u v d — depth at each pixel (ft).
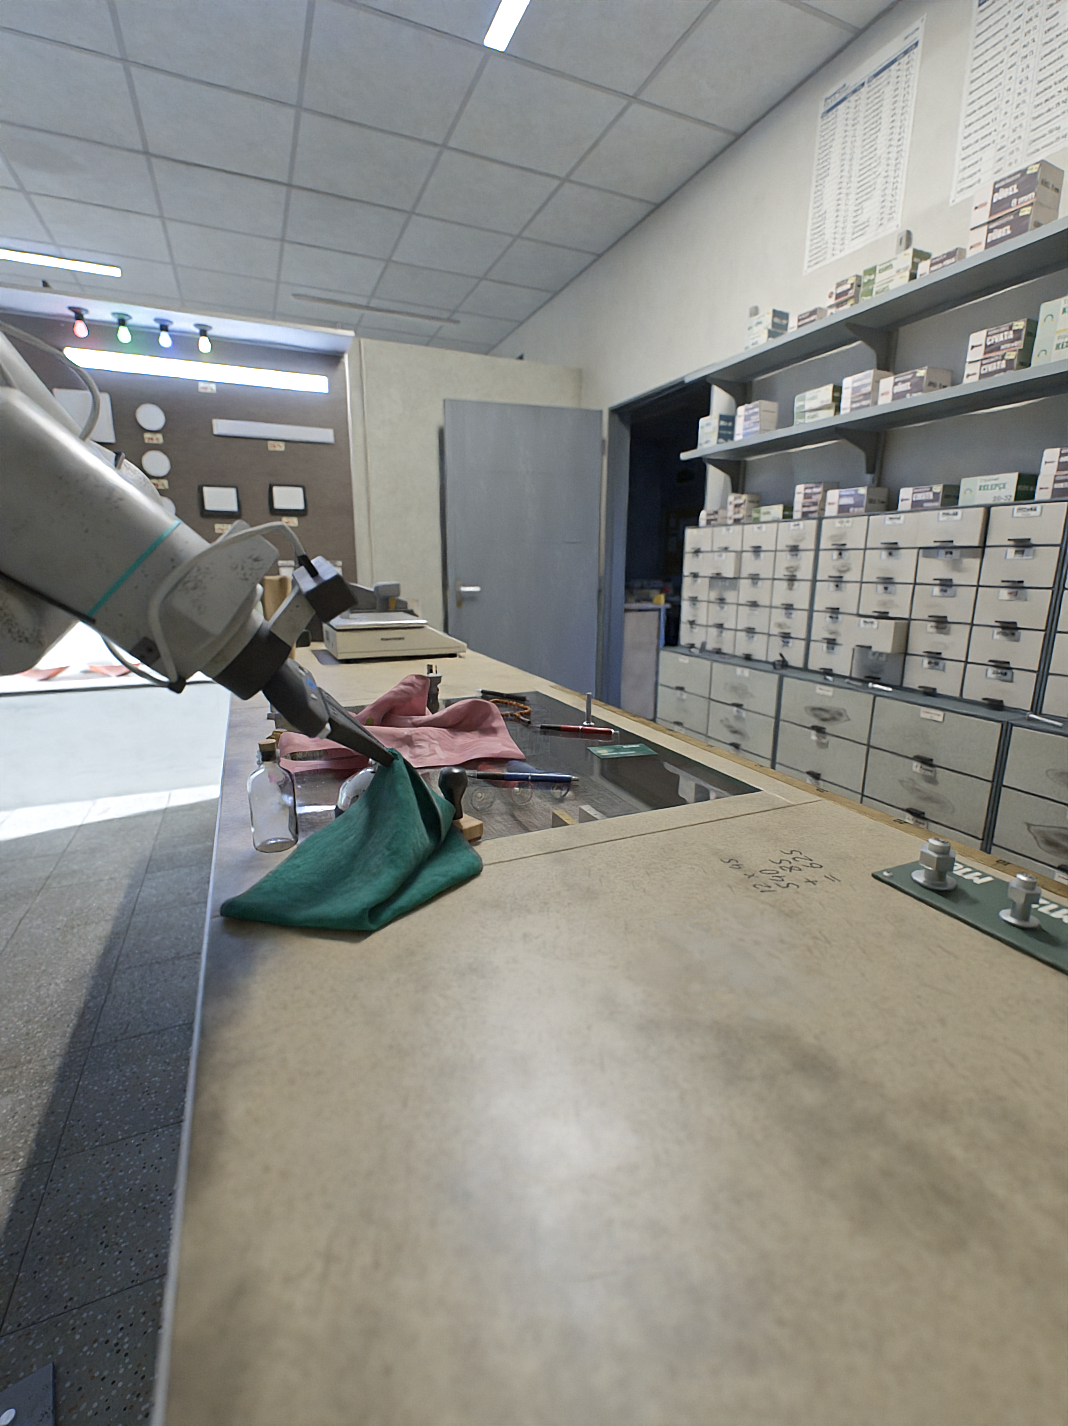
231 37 7.344
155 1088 4.816
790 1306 0.750
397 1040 1.164
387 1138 0.966
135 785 10.830
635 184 10.158
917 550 6.419
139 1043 5.263
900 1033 1.187
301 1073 1.088
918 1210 0.862
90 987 5.950
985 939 1.486
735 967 1.376
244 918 1.542
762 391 9.048
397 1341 0.715
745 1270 0.788
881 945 1.461
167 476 10.851
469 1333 0.722
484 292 14.249
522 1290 0.765
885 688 6.659
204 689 10.957
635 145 9.209
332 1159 0.932
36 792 10.276
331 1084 1.065
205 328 10.251
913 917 1.578
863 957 1.416
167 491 10.895
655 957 1.413
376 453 12.260
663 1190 0.888
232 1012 1.234
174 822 9.714
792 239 8.356
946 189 6.557
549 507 12.773
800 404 7.663
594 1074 1.089
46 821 9.731
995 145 6.112
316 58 7.644
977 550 5.893
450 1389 0.673
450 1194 0.881
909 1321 0.736
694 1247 0.814
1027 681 5.605
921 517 6.283
